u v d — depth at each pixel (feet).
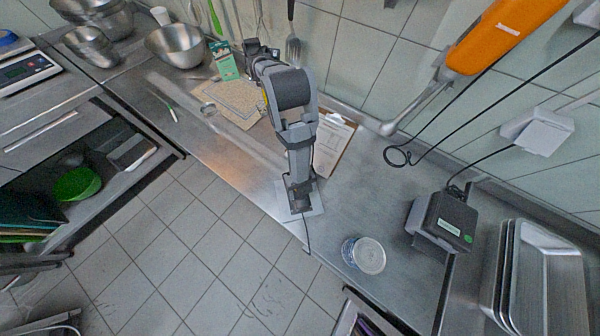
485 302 1.503
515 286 1.363
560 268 1.533
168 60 2.702
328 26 1.873
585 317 1.290
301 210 1.758
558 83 1.229
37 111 2.523
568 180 1.612
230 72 2.775
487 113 1.603
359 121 2.505
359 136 2.440
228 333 3.460
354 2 1.583
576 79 1.171
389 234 1.834
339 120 2.515
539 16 0.927
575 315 1.330
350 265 1.628
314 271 3.992
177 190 4.829
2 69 2.565
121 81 2.867
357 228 1.856
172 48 3.133
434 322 1.559
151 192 4.785
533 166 1.697
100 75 2.926
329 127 2.488
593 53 1.063
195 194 4.786
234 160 2.213
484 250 1.782
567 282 1.455
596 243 1.773
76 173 4.020
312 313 3.636
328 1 1.700
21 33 2.816
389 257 1.732
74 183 4.043
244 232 4.353
